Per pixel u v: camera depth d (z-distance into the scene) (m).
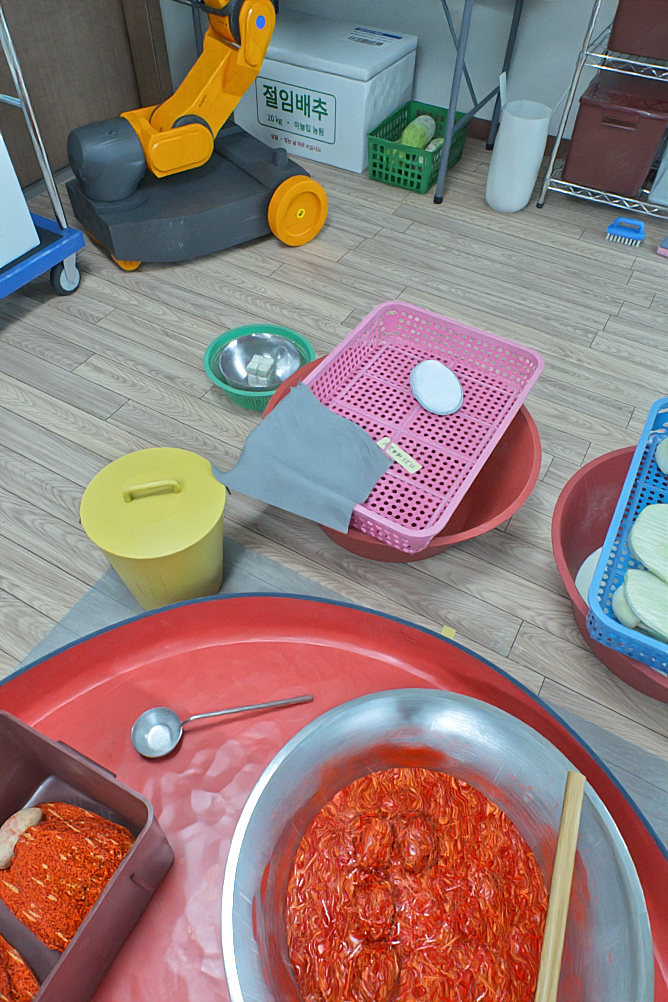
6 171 1.541
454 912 0.902
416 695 0.952
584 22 2.181
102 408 1.566
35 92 2.125
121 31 2.317
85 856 0.912
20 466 1.442
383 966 0.836
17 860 0.899
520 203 2.189
